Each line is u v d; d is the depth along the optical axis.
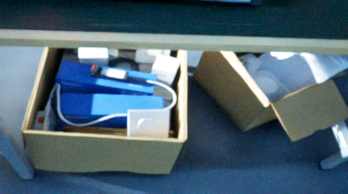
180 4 0.504
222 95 1.250
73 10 0.469
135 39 0.460
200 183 1.139
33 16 0.453
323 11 0.540
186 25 0.483
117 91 1.040
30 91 1.234
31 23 0.447
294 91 1.215
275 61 1.245
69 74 1.021
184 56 1.058
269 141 1.260
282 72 1.234
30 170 1.019
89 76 1.027
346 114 1.148
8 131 0.779
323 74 1.151
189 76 1.367
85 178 1.095
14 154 0.862
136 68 1.158
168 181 1.128
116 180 1.106
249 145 1.239
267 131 1.281
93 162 0.994
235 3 0.521
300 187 1.180
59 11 0.464
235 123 1.276
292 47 0.497
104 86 1.022
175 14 0.492
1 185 1.049
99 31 0.457
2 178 1.060
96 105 0.978
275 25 0.508
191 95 1.320
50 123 0.970
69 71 1.026
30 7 0.461
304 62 1.184
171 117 1.185
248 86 1.107
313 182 1.197
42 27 0.446
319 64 1.159
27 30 0.444
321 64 1.156
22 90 1.231
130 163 1.006
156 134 0.968
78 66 1.040
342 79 1.470
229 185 1.149
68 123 0.960
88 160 0.980
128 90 1.029
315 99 1.117
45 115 0.951
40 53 1.327
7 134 0.771
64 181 1.081
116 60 1.164
